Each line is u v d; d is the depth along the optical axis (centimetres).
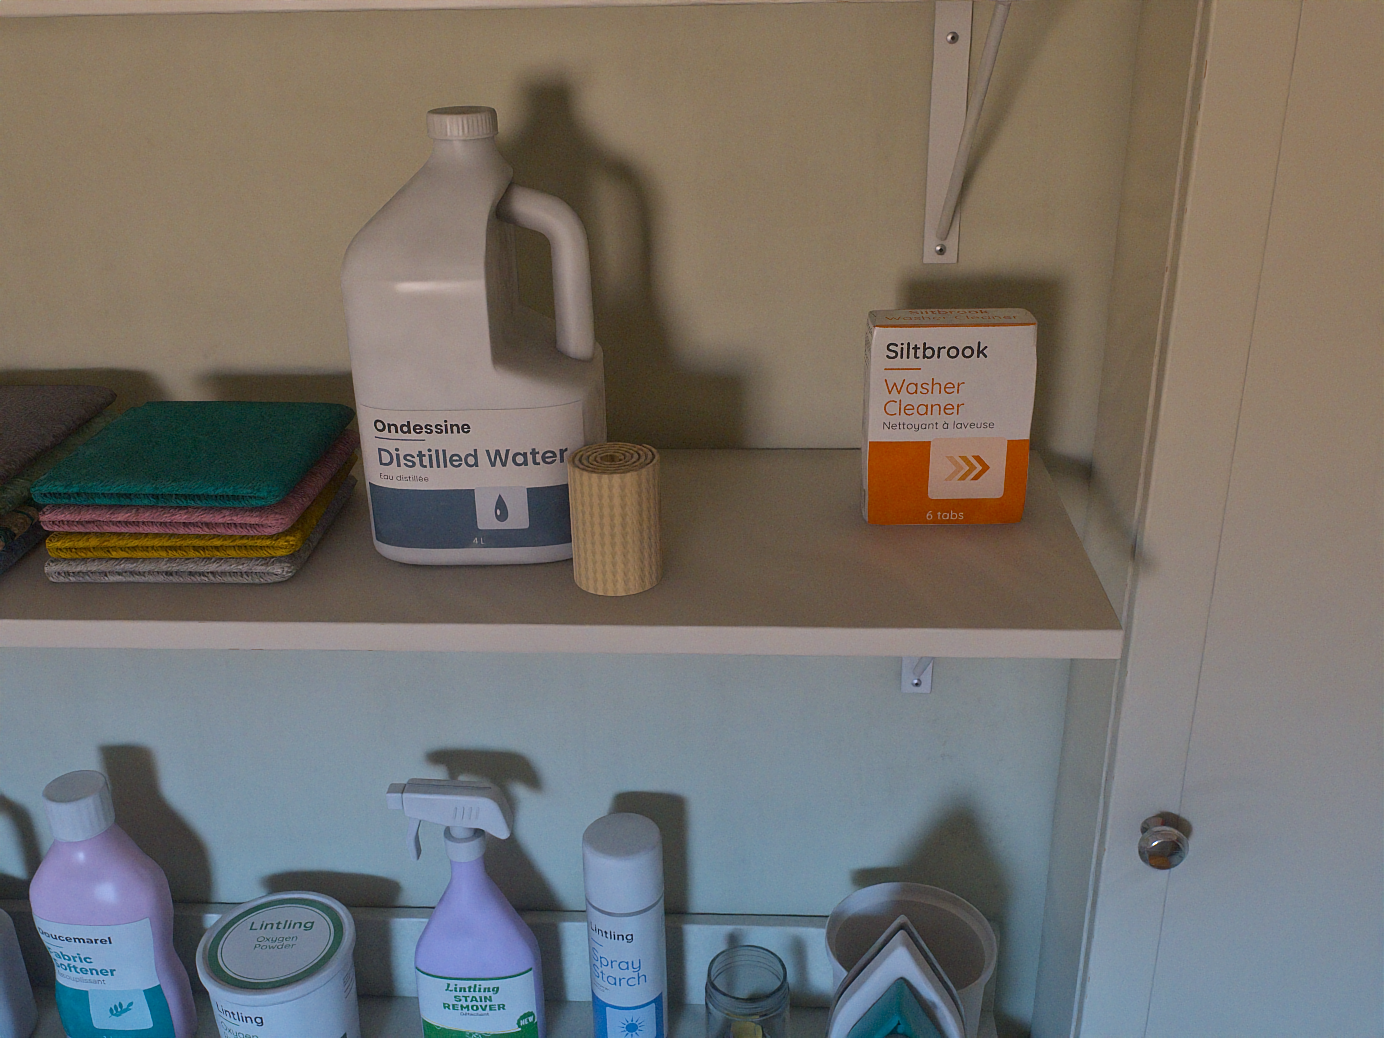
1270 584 89.4
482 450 82.2
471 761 116.8
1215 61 76.7
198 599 82.7
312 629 79.9
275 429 90.2
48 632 81.0
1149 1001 104.3
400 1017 123.4
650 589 82.7
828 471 99.0
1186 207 80.2
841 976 107.1
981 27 90.6
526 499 83.6
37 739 118.4
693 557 86.6
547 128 94.9
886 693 111.8
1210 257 81.2
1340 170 78.6
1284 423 84.9
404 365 80.2
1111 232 95.6
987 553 86.2
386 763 117.4
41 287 101.7
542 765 116.5
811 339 100.0
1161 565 89.5
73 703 116.7
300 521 85.3
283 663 113.8
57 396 97.2
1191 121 79.1
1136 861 99.1
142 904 112.7
